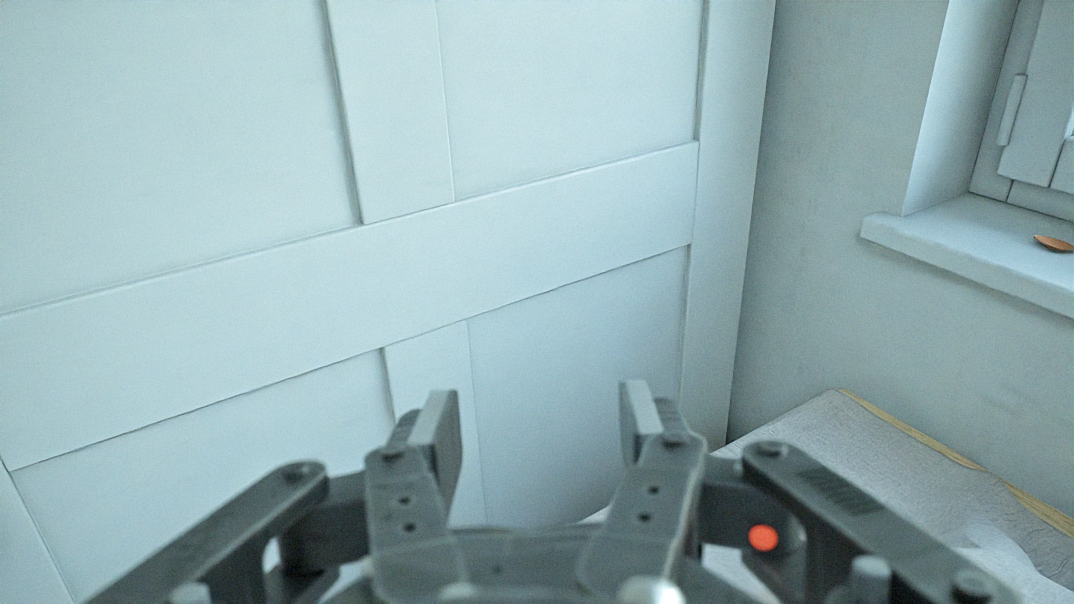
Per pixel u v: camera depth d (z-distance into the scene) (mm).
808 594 129
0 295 587
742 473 146
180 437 716
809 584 128
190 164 623
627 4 797
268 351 719
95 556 718
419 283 782
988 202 930
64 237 595
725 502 145
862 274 971
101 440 666
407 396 834
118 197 604
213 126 621
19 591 681
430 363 833
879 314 966
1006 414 860
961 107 875
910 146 863
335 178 697
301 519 144
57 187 578
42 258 592
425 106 706
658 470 130
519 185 807
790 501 131
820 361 1076
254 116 636
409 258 764
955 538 693
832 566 121
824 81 934
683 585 107
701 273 1028
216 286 666
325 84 657
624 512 117
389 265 754
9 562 665
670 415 179
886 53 855
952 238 842
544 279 875
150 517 733
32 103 548
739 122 949
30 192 570
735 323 1118
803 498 128
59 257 598
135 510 721
